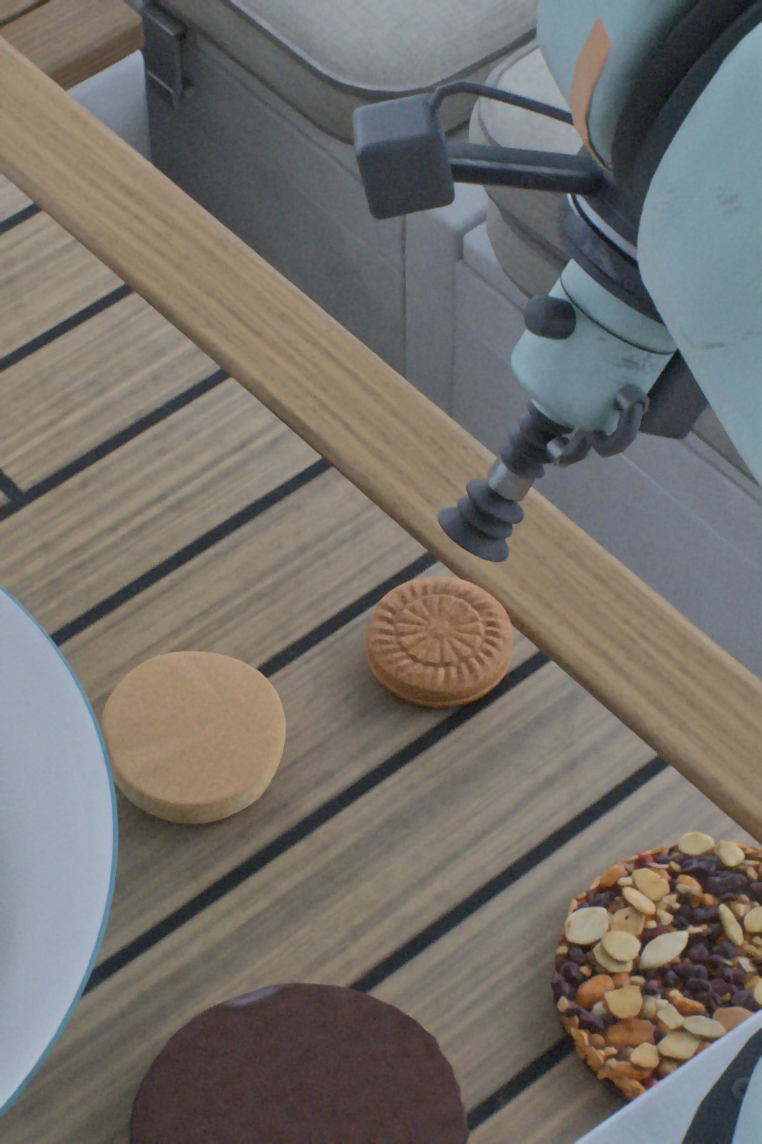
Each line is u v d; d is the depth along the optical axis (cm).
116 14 157.7
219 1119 82.3
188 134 171.0
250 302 103.0
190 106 169.0
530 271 147.4
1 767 82.8
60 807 80.3
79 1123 83.5
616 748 91.3
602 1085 84.1
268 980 86.3
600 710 92.2
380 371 100.9
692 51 39.5
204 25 160.2
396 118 82.3
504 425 159.9
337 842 89.3
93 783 78.9
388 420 99.6
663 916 86.5
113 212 105.7
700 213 39.5
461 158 83.1
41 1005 76.6
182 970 86.6
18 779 82.2
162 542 96.5
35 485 98.0
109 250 104.6
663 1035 84.1
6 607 82.2
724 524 147.7
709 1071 57.9
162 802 88.4
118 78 159.1
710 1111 52.7
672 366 89.4
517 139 141.5
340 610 94.7
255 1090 82.9
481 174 83.4
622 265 84.8
